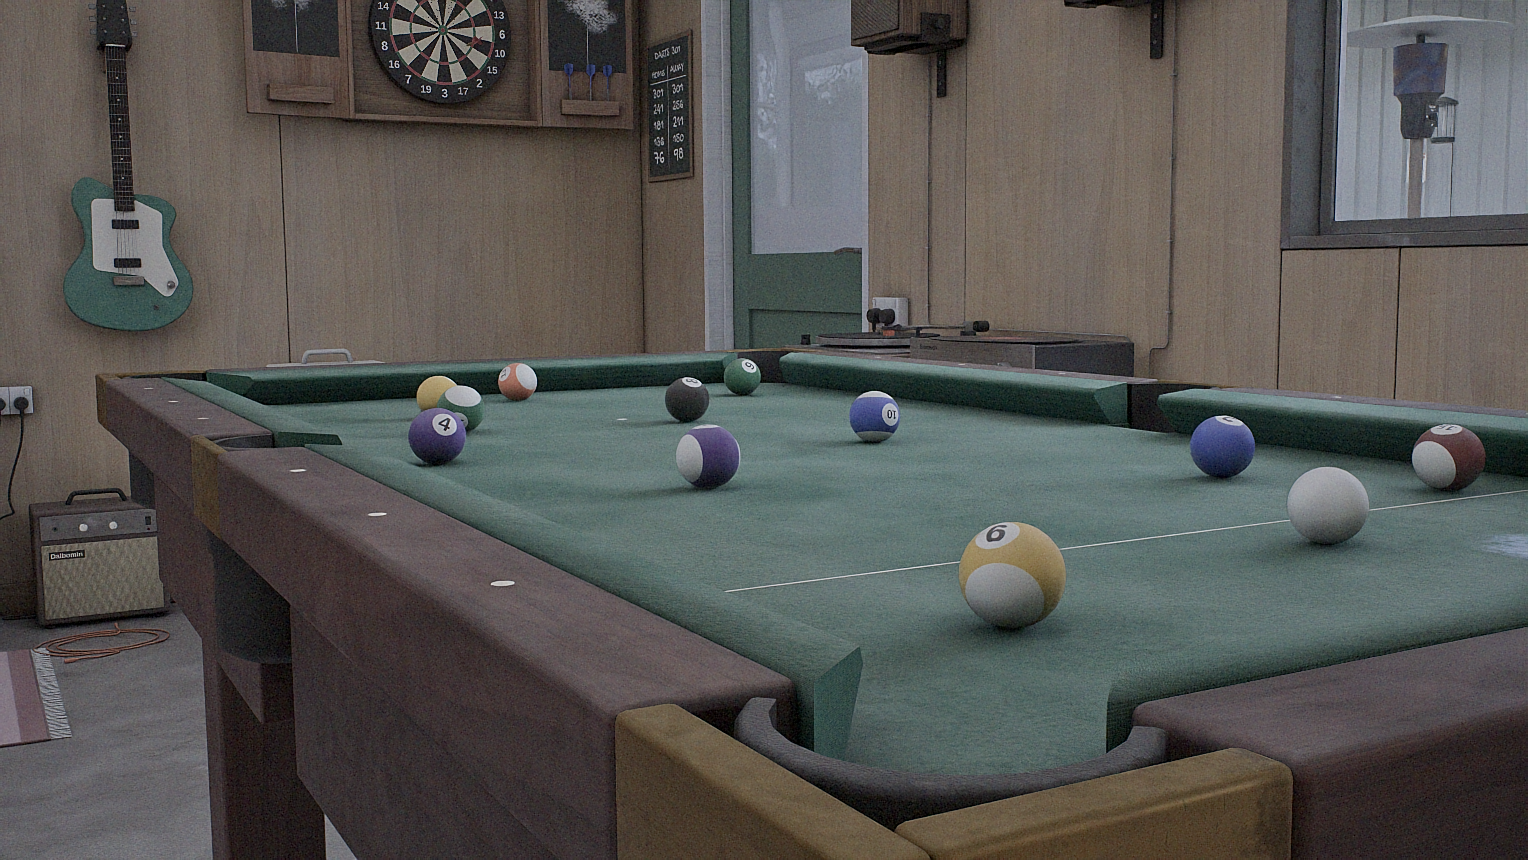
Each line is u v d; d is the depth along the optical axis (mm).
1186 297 2875
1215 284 2807
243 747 1787
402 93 4637
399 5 4570
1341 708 420
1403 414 1275
